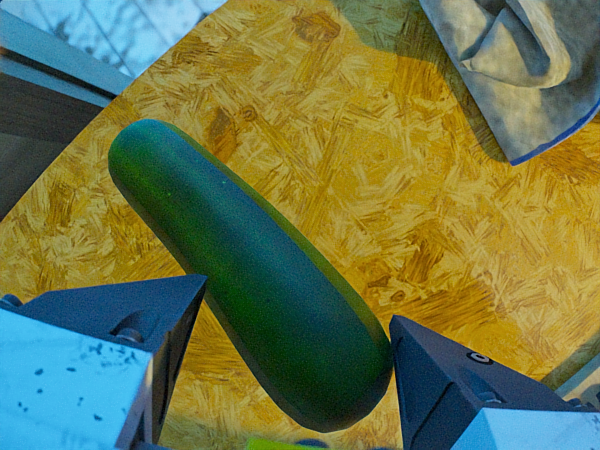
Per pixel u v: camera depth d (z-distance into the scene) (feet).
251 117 1.005
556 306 0.965
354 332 0.390
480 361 0.348
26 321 0.216
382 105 0.973
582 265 0.950
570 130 0.860
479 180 0.963
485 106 0.917
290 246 0.451
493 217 0.966
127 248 1.062
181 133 0.540
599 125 0.918
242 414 1.067
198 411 1.079
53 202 1.076
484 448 0.226
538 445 0.219
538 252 0.960
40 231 1.087
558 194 0.944
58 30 3.789
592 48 0.838
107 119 1.042
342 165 0.993
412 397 0.358
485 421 0.235
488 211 0.966
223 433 1.077
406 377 0.384
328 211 1.004
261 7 0.981
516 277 0.971
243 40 0.992
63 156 1.063
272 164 1.009
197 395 1.075
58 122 2.047
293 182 1.007
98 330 0.244
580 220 0.943
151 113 1.029
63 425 0.168
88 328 0.242
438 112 0.961
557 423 0.239
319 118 0.990
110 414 0.183
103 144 1.048
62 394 0.183
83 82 2.123
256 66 0.994
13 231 1.098
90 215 1.066
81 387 0.191
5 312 0.216
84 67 2.362
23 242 1.096
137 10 3.690
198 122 1.019
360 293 1.012
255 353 0.408
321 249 1.013
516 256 0.967
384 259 1.000
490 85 0.900
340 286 0.431
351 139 0.986
